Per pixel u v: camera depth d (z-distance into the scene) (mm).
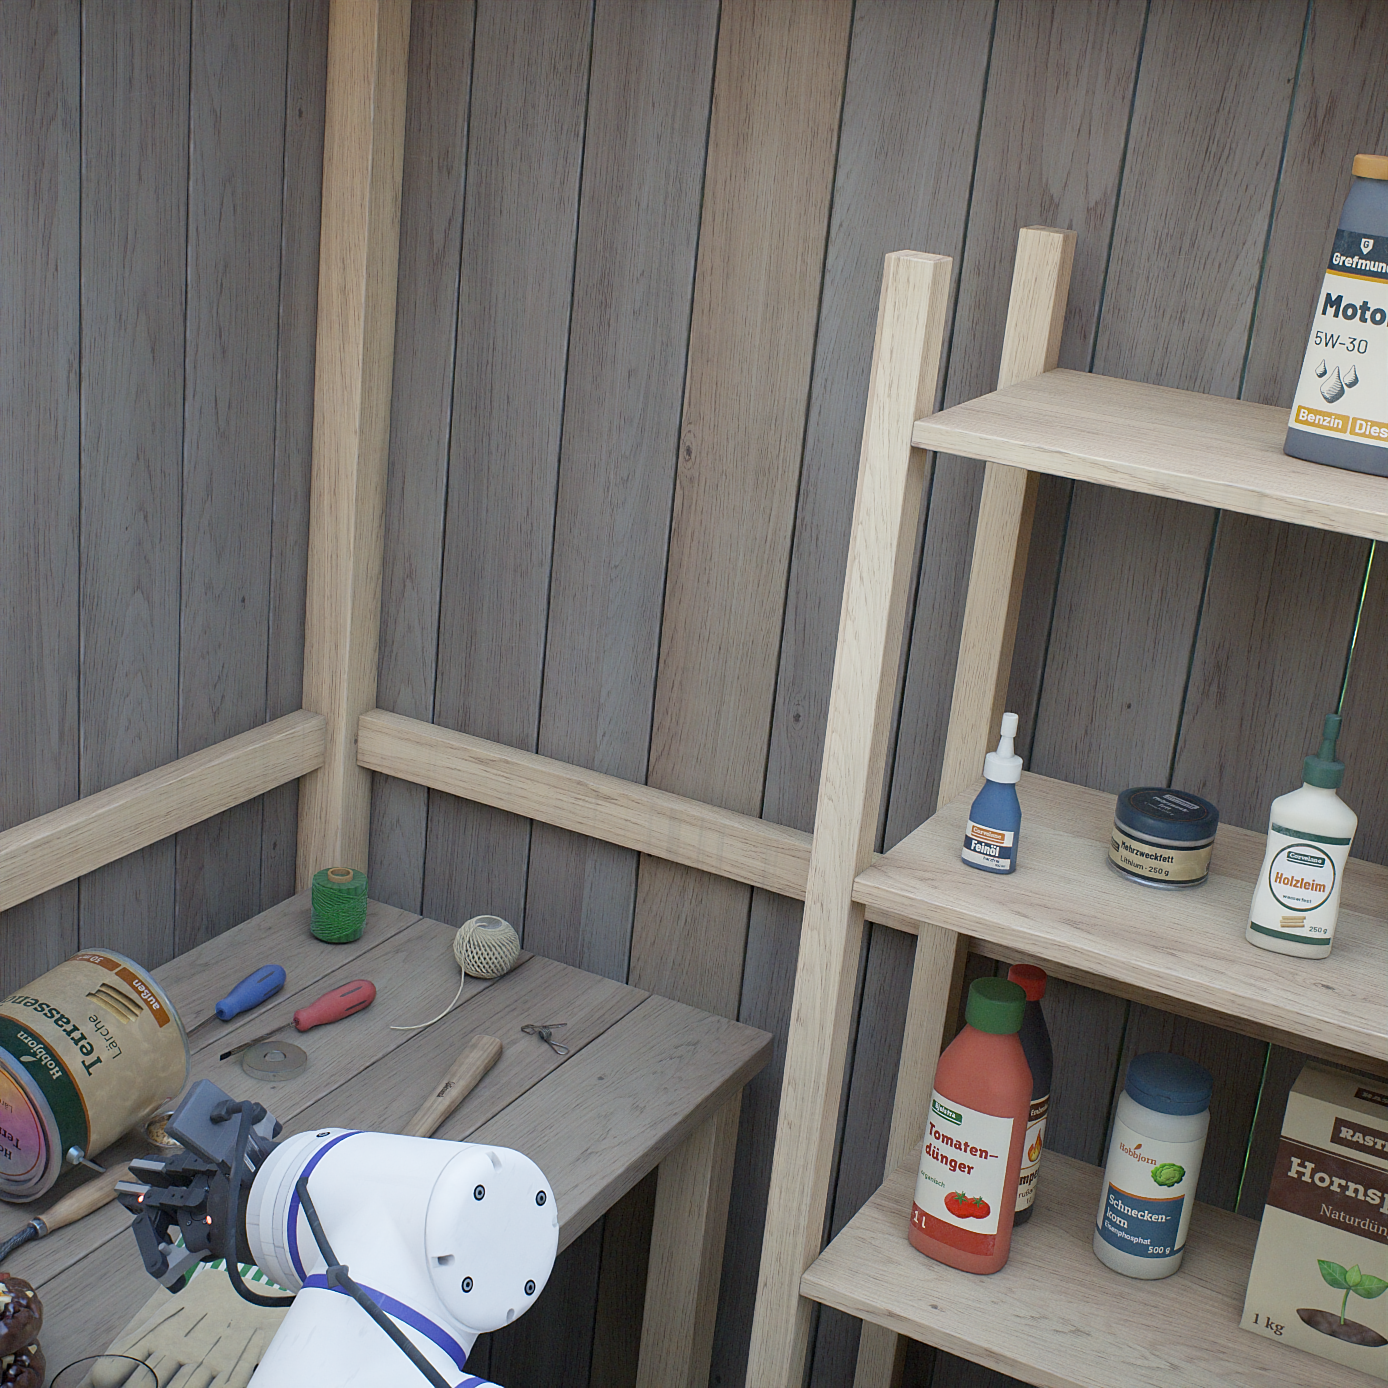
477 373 2240
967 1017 1843
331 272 2222
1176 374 1896
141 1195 1378
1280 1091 2019
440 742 2340
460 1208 1159
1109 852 1817
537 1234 1202
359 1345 1131
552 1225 1212
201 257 2064
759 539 2133
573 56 2097
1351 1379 1800
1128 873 1790
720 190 2059
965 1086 1848
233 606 2236
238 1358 1583
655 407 2151
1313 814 1643
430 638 2355
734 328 2088
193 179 2028
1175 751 1996
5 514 1912
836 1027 1794
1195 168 1844
